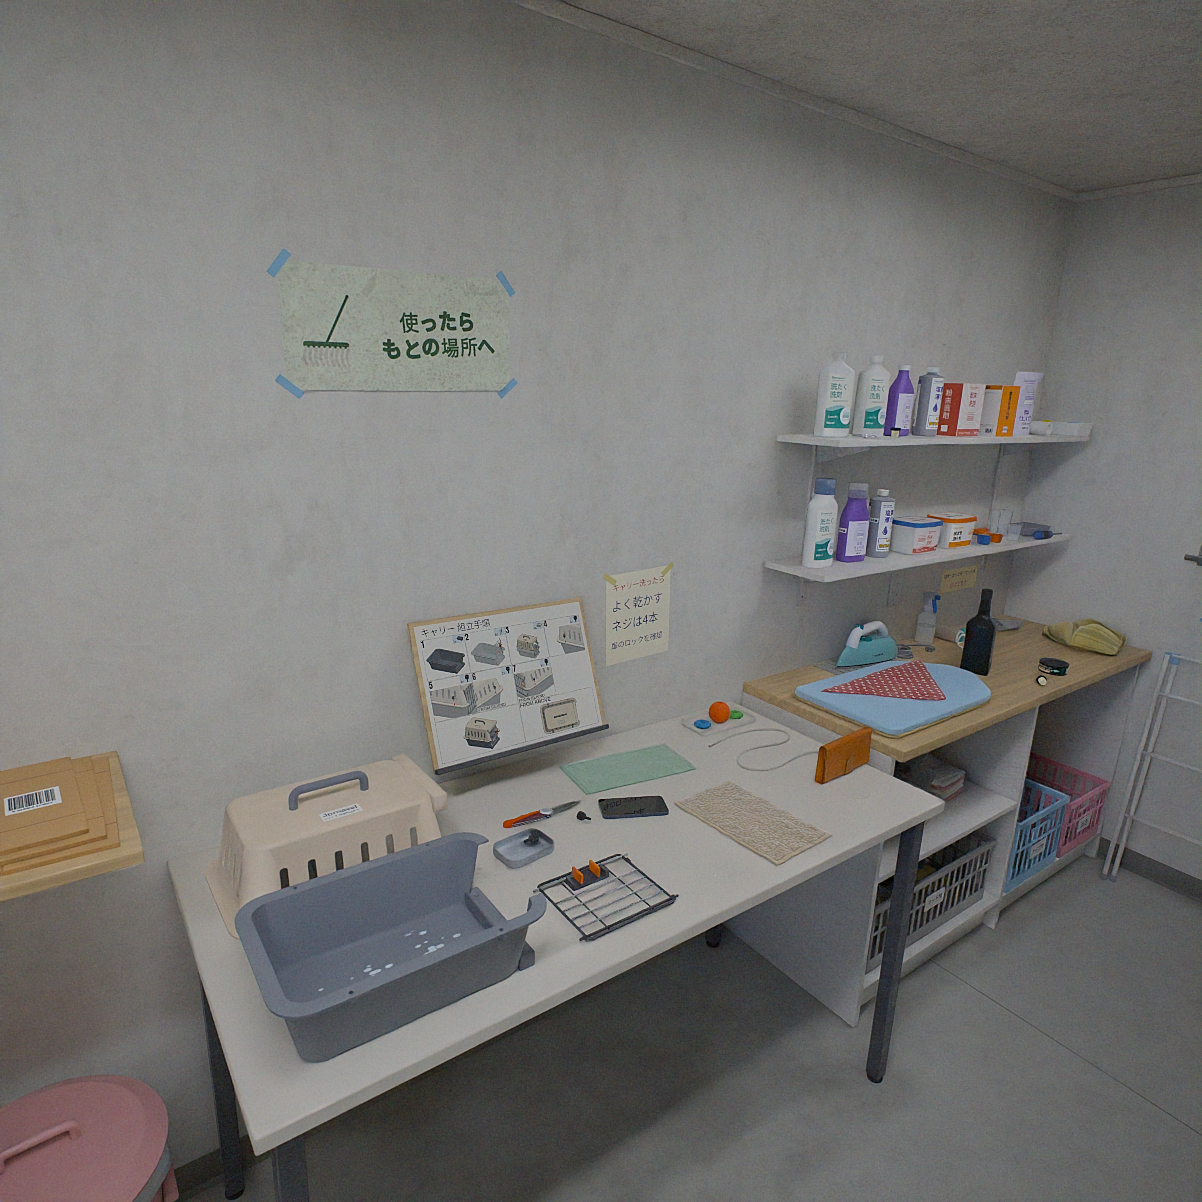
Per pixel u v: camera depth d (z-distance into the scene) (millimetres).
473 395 1633
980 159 2427
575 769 1874
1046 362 2964
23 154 1137
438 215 1505
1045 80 1837
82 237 1198
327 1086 1018
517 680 1765
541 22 1536
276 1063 1049
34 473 1230
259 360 1381
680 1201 1690
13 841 1068
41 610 1277
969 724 2102
